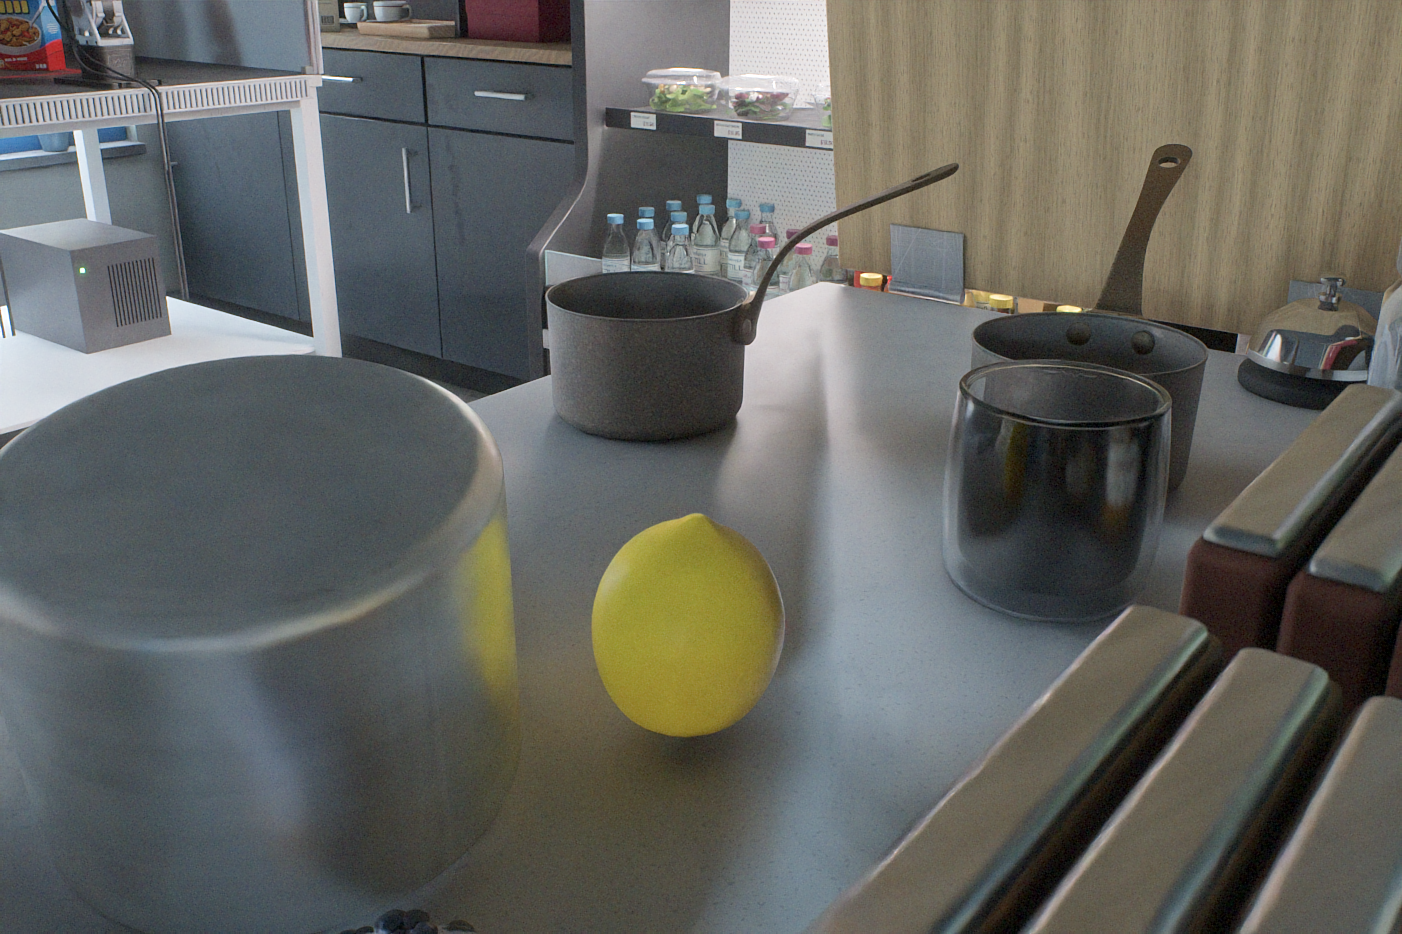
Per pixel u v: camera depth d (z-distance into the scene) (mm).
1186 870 96
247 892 335
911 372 817
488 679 360
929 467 667
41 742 322
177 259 2667
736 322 692
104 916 356
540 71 2986
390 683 323
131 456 351
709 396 696
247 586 306
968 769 108
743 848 384
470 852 382
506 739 383
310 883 339
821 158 2938
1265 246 831
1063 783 106
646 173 2864
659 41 2800
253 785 317
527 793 408
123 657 294
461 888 367
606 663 410
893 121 951
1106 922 90
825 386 789
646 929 352
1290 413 749
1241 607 151
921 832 99
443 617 329
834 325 917
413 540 323
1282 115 790
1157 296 889
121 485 340
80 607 298
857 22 933
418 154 3310
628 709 412
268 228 3779
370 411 375
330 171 3538
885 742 436
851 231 1017
